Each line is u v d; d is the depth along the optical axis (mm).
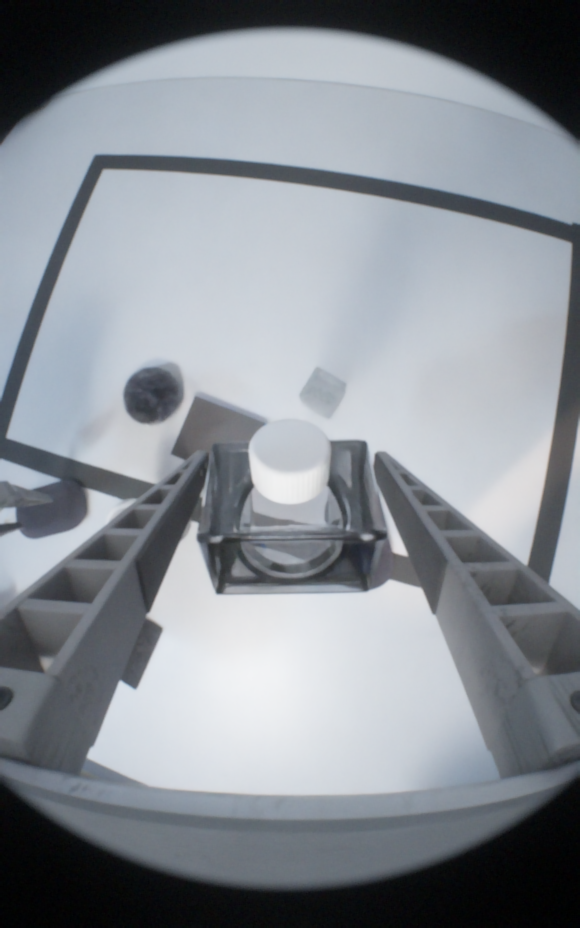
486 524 518
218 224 613
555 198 553
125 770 539
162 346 601
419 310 560
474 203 567
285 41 544
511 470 522
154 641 549
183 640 550
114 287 624
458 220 567
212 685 539
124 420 596
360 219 586
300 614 535
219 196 620
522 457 522
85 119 684
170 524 109
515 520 514
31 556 592
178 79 667
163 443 584
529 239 551
